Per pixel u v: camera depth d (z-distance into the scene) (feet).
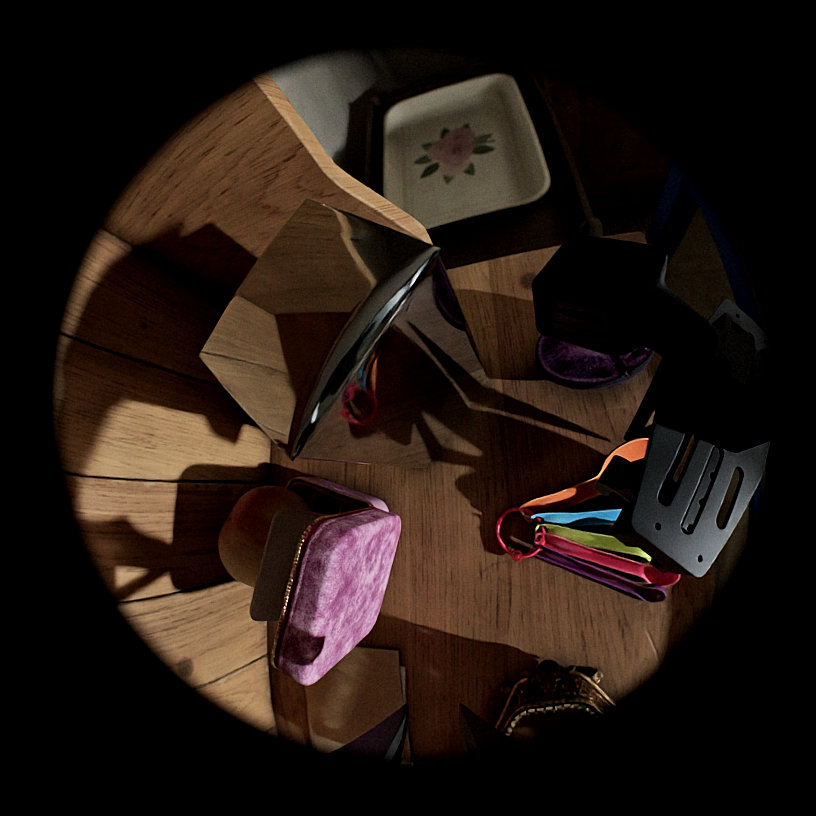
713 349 0.346
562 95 2.339
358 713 0.860
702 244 3.353
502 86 1.925
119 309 0.715
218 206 0.681
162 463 0.797
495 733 0.328
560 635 0.757
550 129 1.739
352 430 0.512
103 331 0.673
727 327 0.355
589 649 0.725
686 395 0.409
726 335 0.351
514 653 0.783
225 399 1.026
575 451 0.851
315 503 0.994
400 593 0.922
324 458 0.493
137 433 0.741
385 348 0.458
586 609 0.752
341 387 0.432
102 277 0.666
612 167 3.076
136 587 0.662
